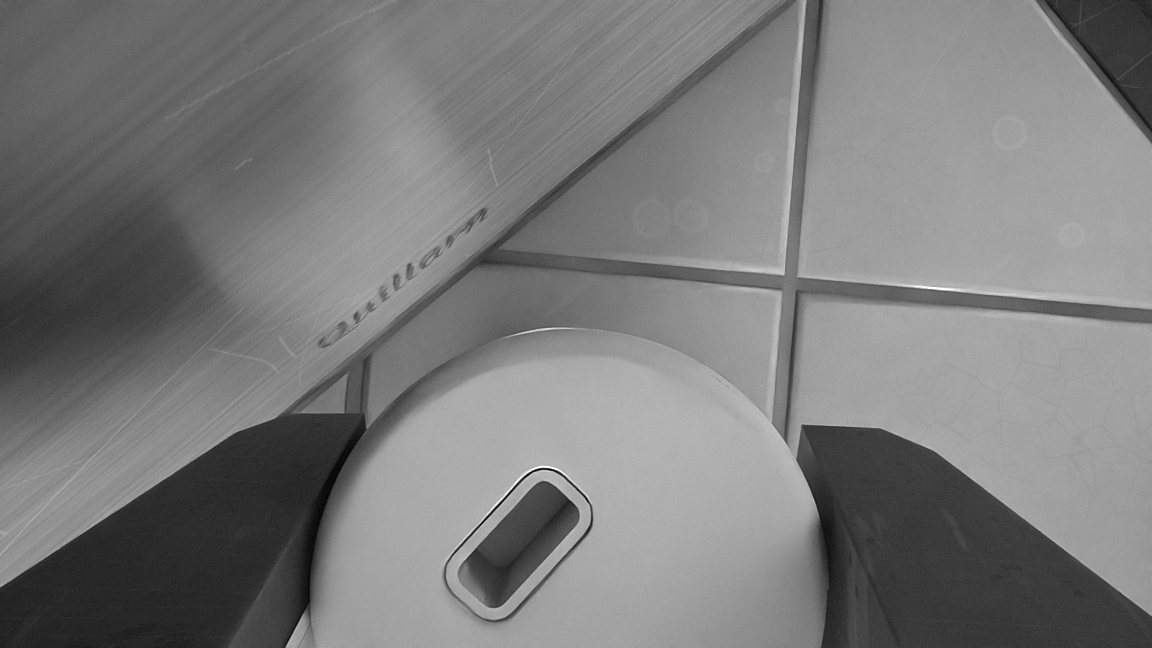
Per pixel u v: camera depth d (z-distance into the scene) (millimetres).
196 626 64
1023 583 69
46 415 70
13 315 51
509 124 96
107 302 59
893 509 79
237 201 61
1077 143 196
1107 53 197
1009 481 195
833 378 193
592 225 191
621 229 191
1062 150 196
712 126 192
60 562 72
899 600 67
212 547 73
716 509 78
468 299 189
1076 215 196
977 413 194
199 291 71
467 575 80
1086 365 196
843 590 77
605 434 78
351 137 66
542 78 90
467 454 77
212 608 66
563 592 77
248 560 72
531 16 71
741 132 193
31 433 71
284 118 55
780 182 193
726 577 78
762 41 193
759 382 192
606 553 77
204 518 77
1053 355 196
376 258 106
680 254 191
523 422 77
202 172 53
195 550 73
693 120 192
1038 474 195
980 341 195
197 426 114
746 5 140
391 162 78
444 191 101
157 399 89
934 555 73
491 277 189
